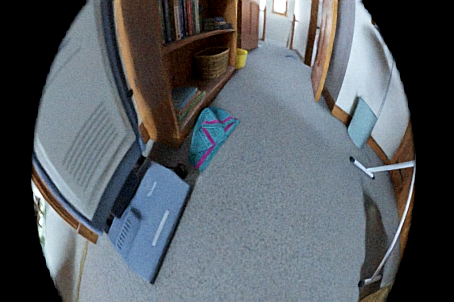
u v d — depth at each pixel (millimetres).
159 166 403
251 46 1710
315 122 676
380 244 202
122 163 227
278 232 370
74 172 94
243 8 1045
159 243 311
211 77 731
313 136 602
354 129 575
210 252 348
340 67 549
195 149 530
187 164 508
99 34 61
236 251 349
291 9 2319
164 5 222
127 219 290
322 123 680
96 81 100
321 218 375
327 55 520
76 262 203
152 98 384
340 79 584
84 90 82
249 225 388
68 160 78
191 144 539
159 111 418
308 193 432
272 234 369
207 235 374
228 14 592
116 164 202
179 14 295
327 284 245
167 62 518
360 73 375
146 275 258
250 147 549
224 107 706
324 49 610
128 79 367
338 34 428
